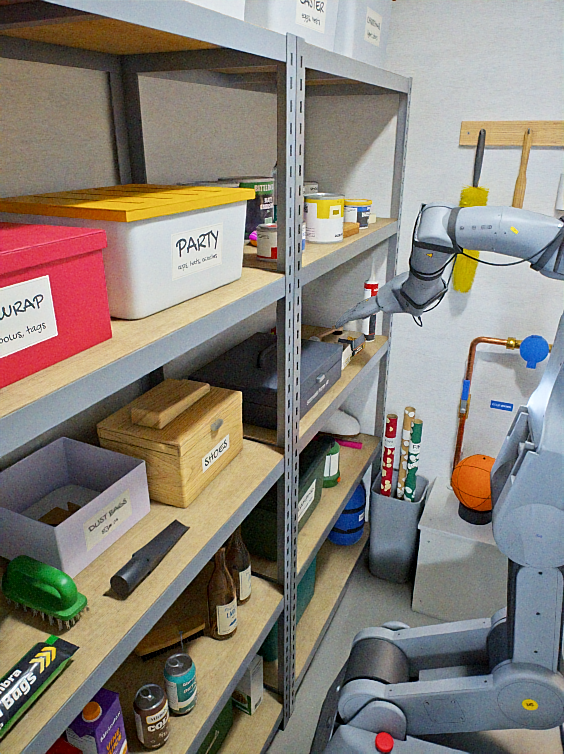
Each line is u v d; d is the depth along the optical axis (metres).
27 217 0.878
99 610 0.891
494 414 2.050
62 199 0.902
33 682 0.728
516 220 1.106
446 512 2.017
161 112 1.350
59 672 0.772
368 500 2.421
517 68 1.649
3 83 0.966
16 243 0.651
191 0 0.827
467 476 1.889
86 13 0.665
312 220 1.464
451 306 1.978
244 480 1.227
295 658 1.671
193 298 0.992
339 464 2.079
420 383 2.129
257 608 1.447
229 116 1.620
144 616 0.886
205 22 0.772
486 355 1.986
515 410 2.012
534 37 1.606
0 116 0.971
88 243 0.720
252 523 1.575
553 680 1.136
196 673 1.272
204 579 1.542
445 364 2.061
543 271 1.134
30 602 0.860
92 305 0.752
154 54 1.137
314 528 1.741
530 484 0.984
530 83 1.649
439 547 1.968
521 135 1.690
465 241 1.158
